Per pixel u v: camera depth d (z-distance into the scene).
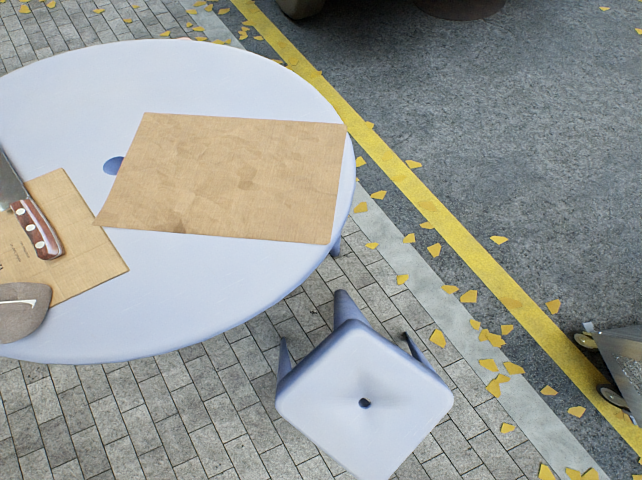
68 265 0.271
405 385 0.426
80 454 0.785
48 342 0.251
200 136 0.320
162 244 0.279
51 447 0.792
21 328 0.232
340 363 0.438
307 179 0.298
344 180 0.299
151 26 1.355
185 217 0.287
